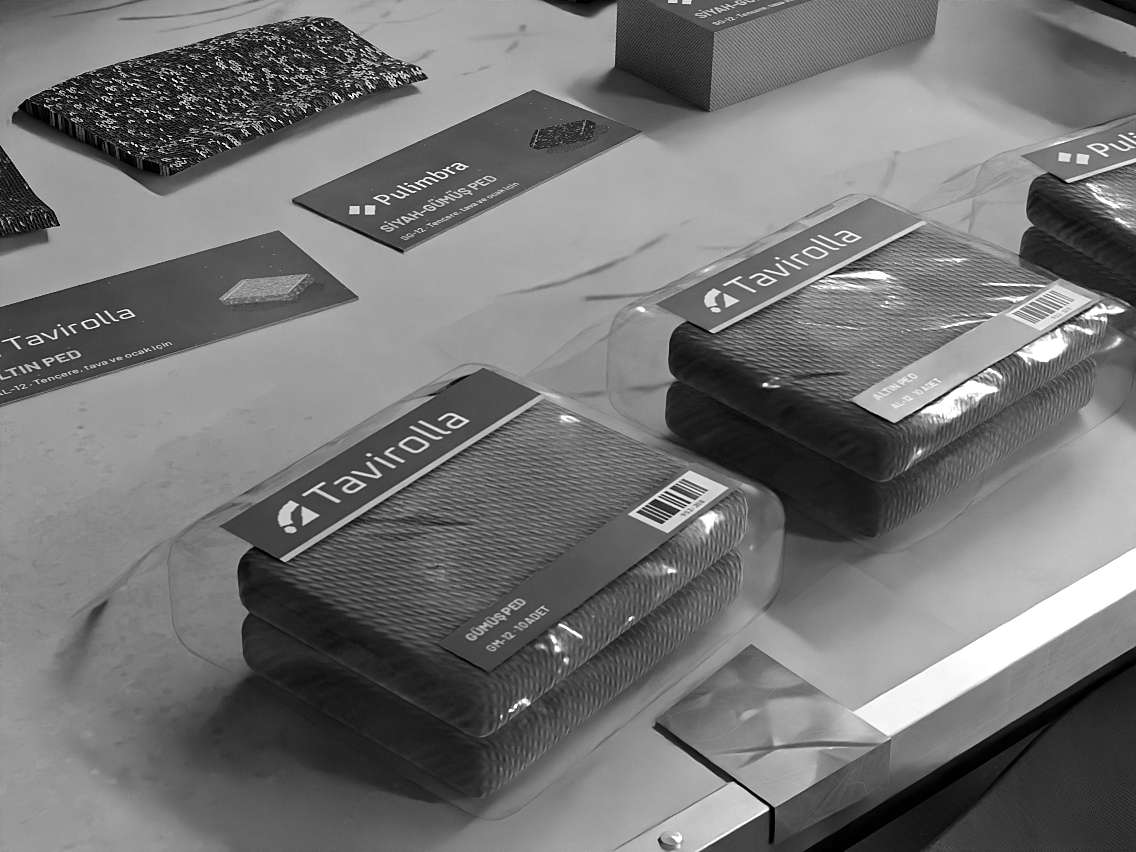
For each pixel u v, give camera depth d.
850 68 0.990
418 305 0.806
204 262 0.827
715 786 0.596
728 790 0.594
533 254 0.840
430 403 0.669
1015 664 0.643
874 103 0.960
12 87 0.954
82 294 0.805
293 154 0.906
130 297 0.804
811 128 0.938
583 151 0.912
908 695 0.627
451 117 0.939
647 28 0.961
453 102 0.951
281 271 0.823
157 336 0.782
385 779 0.595
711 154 0.915
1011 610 0.664
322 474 0.636
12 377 0.757
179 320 0.791
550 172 0.895
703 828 0.581
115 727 0.610
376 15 1.028
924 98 0.966
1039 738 0.682
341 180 0.885
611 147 0.916
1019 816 0.665
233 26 1.014
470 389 0.676
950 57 1.003
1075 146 0.827
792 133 0.933
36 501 0.697
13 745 0.603
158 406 0.746
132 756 0.601
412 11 1.033
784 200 0.882
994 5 1.055
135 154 0.892
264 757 0.602
